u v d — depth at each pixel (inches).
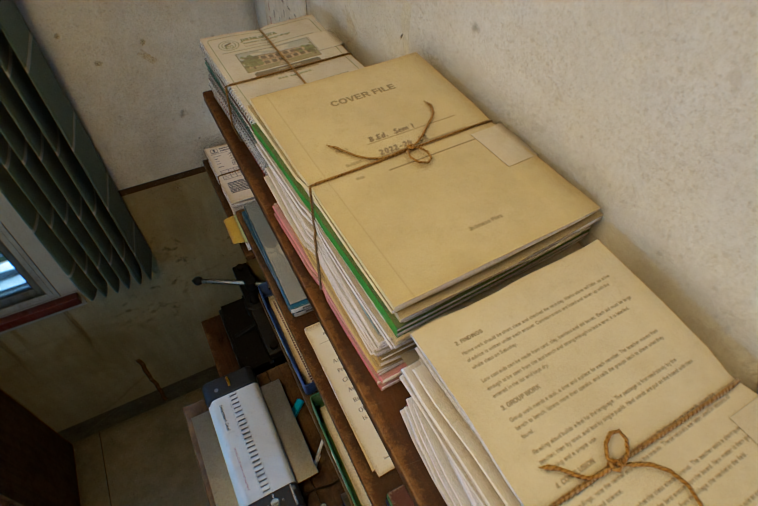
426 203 18.74
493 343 15.29
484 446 13.45
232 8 52.72
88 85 51.17
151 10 49.18
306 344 37.01
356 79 24.24
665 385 14.65
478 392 14.26
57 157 51.35
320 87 23.70
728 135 13.87
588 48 17.07
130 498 86.97
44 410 82.69
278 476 56.61
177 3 49.86
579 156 19.14
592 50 16.95
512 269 18.36
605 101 17.19
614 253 19.22
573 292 16.61
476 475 13.99
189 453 92.17
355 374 22.04
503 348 15.19
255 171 30.81
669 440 13.62
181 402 98.54
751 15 12.38
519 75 20.59
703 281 16.14
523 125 21.43
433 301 16.43
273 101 22.84
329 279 21.90
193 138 61.09
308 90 23.51
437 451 17.75
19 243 59.55
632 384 14.61
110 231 57.74
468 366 14.77
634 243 18.17
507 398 14.18
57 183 49.35
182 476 89.52
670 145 15.55
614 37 16.02
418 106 22.96
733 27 12.83
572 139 19.16
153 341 83.79
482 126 22.22
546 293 16.55
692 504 12.48
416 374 15.46
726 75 13.38
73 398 84.10
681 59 14.32
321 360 35.76
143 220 65.90
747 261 14.60
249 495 55.24
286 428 62.01
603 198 18.77
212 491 57.08
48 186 50.43
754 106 13.02
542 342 15.37
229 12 52.85
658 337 15.64
